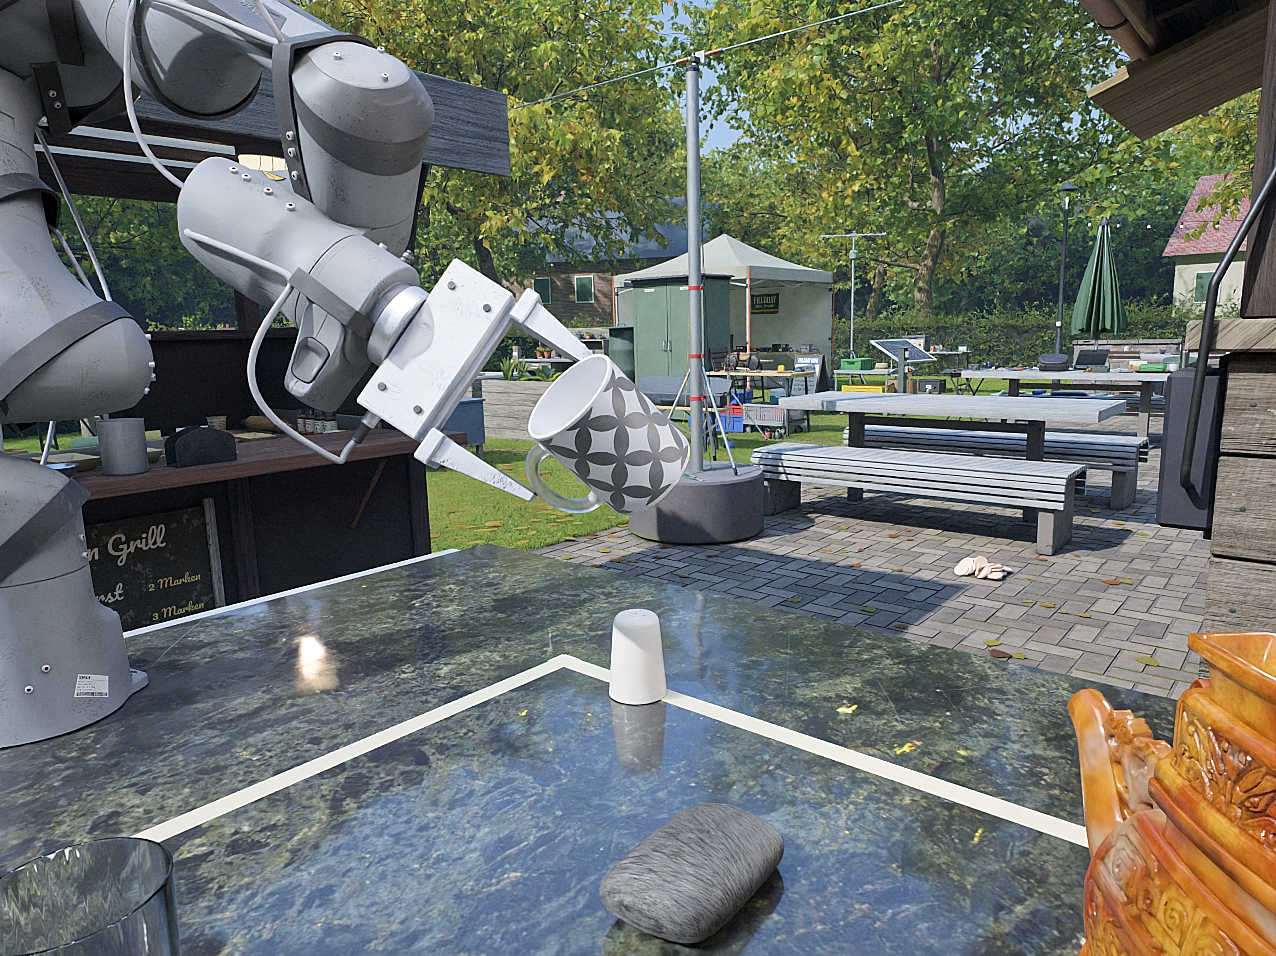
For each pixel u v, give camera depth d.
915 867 0.545
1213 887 0.309
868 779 0.651
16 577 0.734
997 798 0.621
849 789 0.638
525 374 10.036
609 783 0.655
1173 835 0.336
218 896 0.533
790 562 4.580
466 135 2.641
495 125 2.725
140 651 0.959
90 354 0.743
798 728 0.737
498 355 17.774
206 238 0.605
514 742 0.724
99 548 2.163
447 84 2.570
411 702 0.808
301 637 0.991
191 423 3.374
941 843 0.569
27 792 0.662
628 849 0.571
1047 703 0.773
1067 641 3.345
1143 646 3.277
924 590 4.031
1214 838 0.302
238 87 0.745
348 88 0.594
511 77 25.363
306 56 0.609
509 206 21.847
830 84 18.774
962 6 19.158
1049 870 0.538
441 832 0.596
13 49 0.745
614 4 25.589
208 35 0.664
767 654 0.905
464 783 0.660
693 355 5.140
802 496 6.343
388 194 0.655
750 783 0.650
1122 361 13.784
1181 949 0.312
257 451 2.397
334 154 0.616
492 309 0.626
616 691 0.797
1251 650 0.317
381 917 0.510
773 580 4.259
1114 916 0.357
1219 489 1.235
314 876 0.550
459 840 0.586
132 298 47.718
